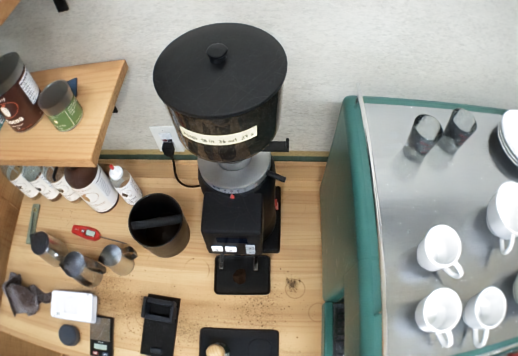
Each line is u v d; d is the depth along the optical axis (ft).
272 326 2.768
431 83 2.224
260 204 2.180
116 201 3.363
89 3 1.742
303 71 2.249
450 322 1.223
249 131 1.551
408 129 1.908
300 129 2.820
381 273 1.380
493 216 1.453
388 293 1.459
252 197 2.202
